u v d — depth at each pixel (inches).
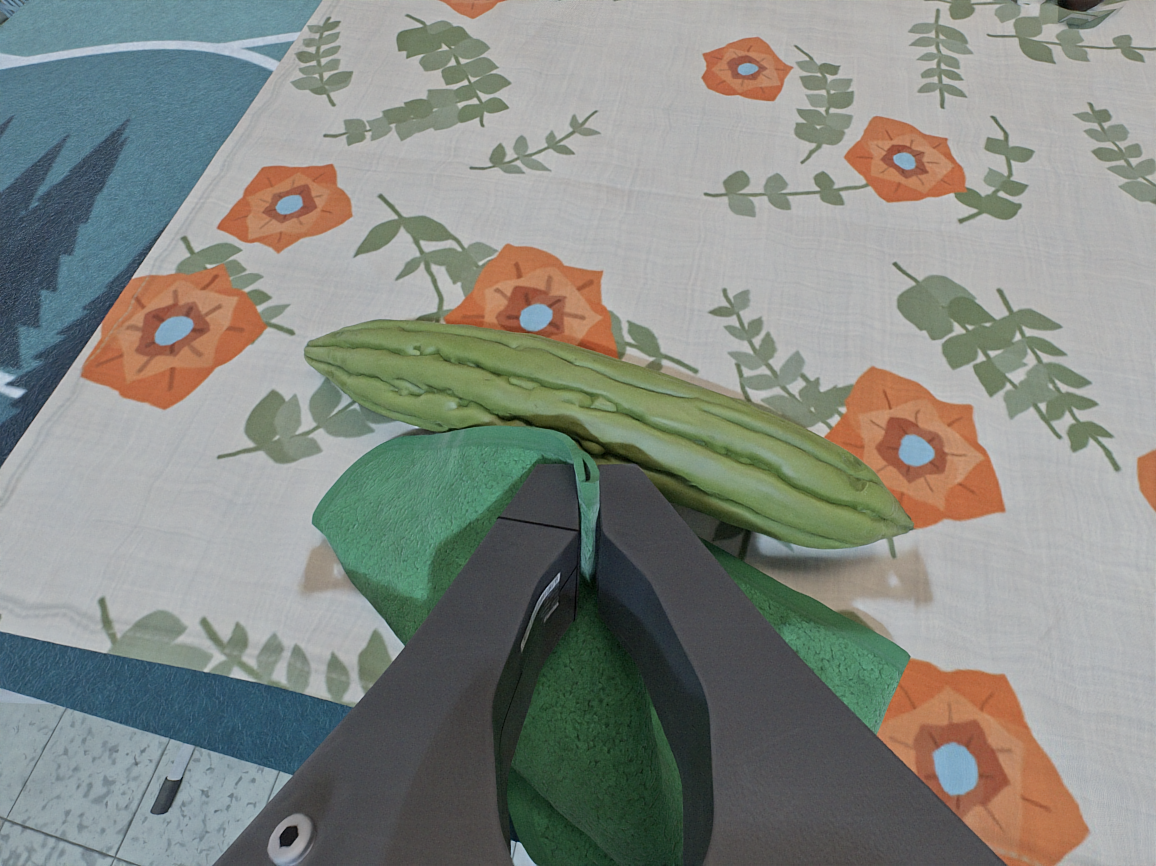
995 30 9.06
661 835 3.82
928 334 6.69
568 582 3.52
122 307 7.19
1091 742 4.90
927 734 4.96
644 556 3.19
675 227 7.50
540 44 9.24
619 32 9.32
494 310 7.01
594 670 4.09
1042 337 6.63
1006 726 4.97
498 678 2.49
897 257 7.19
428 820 1.99
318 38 9.47
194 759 29.83
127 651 5.44
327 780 2.10
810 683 2.47
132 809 28.97
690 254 7.30
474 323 6.94
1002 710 5.02
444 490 4.87
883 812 2.01
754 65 8.86
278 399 6.56
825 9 9.43
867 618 5.38
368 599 5.20
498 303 7.06
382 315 7.03
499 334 5.29
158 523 5.97
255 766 29.64
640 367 5.28
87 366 6.83
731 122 8.32
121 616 5.58
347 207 7.82
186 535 5.91
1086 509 5.76
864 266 7.14
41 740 30.45
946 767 4.85
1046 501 5.81
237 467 6.22
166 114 8.81
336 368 5.78
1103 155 7.84
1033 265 7.08
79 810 29.02
